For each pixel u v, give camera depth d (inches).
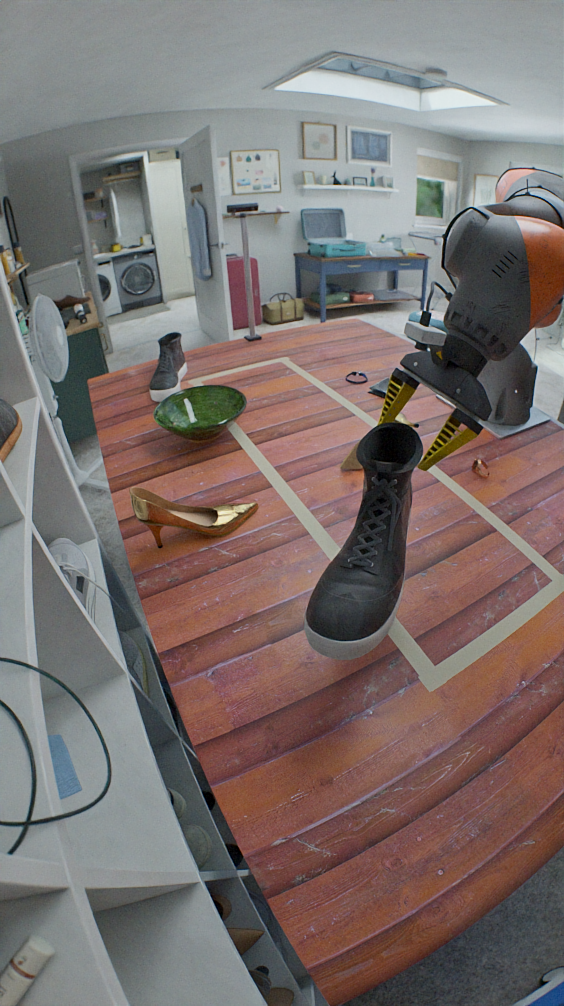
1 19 22.09
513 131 108.42
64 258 121.72
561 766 17.97
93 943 5.27
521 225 13.92
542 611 26.04
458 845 15.92
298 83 86.85
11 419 19.86
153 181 165.59
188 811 29.19
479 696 22.14
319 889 15.04
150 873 10.81
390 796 18.44
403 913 13.67
